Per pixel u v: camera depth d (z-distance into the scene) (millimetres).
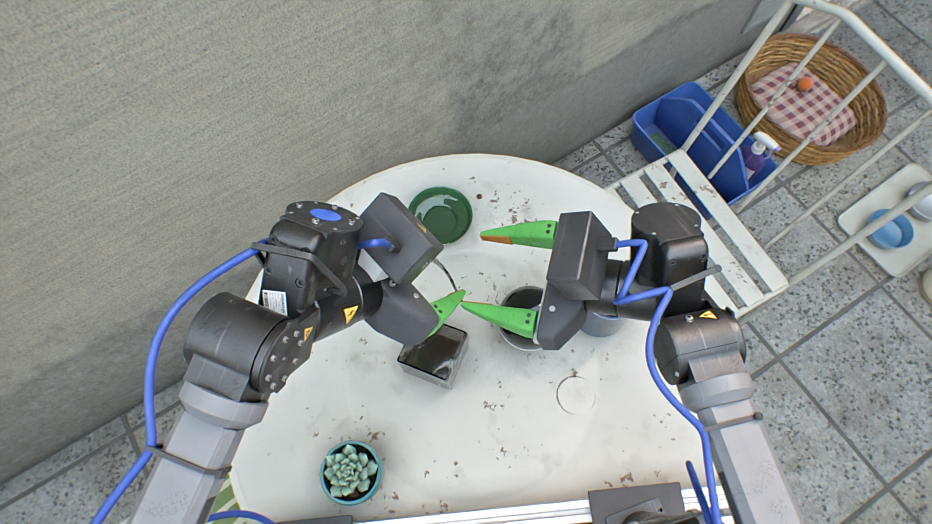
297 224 415
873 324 1661
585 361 905
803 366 1619
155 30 767
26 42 690
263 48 886
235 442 386
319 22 906
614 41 1466
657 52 1653
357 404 885
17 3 651
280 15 856
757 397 1589
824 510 1482
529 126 1579
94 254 1039
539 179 1025
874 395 1588
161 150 935
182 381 1623
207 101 907
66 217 936
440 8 1029
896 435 1549
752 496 417
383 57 1048
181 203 1059
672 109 1793
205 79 873
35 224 913
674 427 867
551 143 1746
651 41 1578
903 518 1474
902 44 2027
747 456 430
